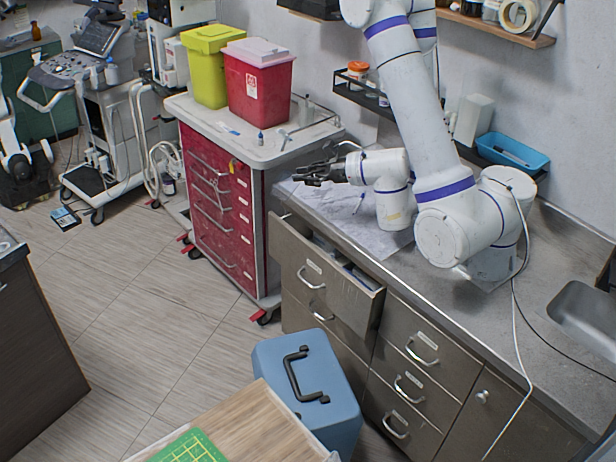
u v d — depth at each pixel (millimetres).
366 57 1828
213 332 2309
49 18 3492
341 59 1942
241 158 1781
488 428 1302
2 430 1610
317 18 1666
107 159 2900
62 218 2889
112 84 2450
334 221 1522
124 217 2989
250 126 1946
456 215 1098
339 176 1365
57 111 3563
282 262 1784
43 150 3397
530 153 1420
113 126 2680
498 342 1163
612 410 996
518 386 1147
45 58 3273
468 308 1253
